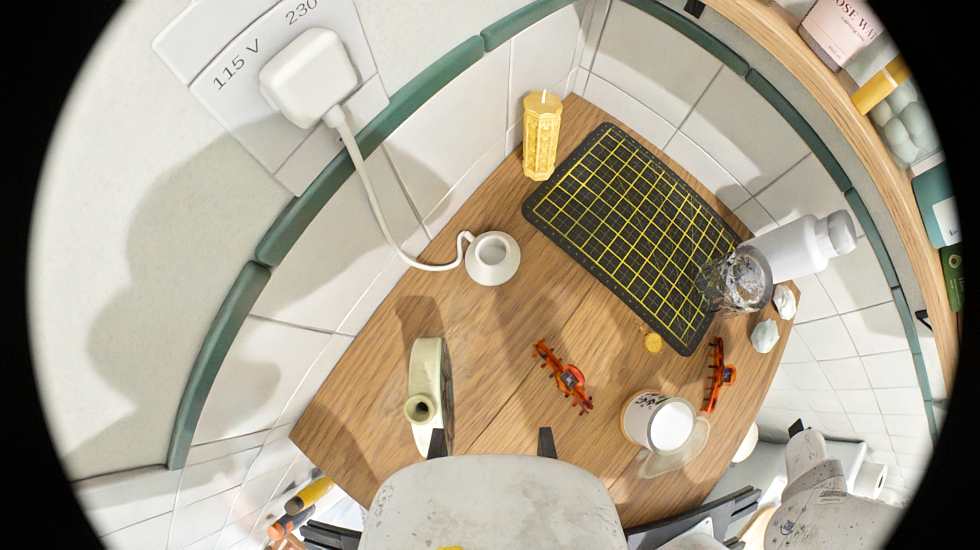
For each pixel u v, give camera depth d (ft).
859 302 0.898
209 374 0.539
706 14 0.665
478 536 0.185
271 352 0.787
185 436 0.493
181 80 0.185
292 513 1.445
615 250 1.353
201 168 0.332
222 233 0.455
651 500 1.147
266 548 1.769
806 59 0.294
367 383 1.255
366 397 1.244
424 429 0.920
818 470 0.450
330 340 1.107
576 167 1.429
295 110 0.349
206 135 0.304
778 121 0.793
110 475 0.210
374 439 1.209
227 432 0.719
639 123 1.435
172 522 0.455
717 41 0.722
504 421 1.231
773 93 0.705
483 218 1.388
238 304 0.551
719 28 0.680
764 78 0.694
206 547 0.730
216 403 0.619
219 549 0.889
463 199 1.377
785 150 0.865
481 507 0.212
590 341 1.291
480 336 1.295
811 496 0.353
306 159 0.519
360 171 0.624
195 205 0.359
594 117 1.503
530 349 1.286
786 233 0.956
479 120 1.008
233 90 0.279
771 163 0.985
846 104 0.278
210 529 0.748
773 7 0.352
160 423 0.419
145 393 0.356
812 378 1.696
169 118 0.216
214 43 0.191
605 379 1.262
